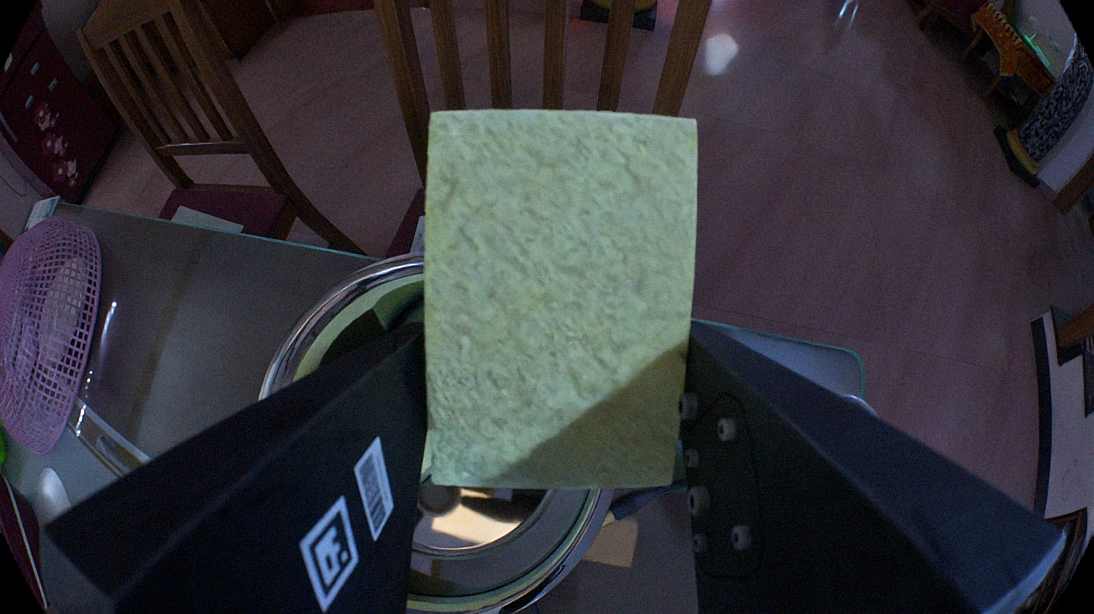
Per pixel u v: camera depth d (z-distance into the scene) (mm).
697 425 84
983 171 1415
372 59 1603
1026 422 939
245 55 1726
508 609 192
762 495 52
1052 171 1260
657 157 86
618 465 94
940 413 997
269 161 708
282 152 1409
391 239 1244
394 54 520
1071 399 738
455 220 87
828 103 1500
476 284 88
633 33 1637
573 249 88
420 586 218
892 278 1181
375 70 1569
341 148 1398
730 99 1477
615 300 90
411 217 744
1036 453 879
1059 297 1139
